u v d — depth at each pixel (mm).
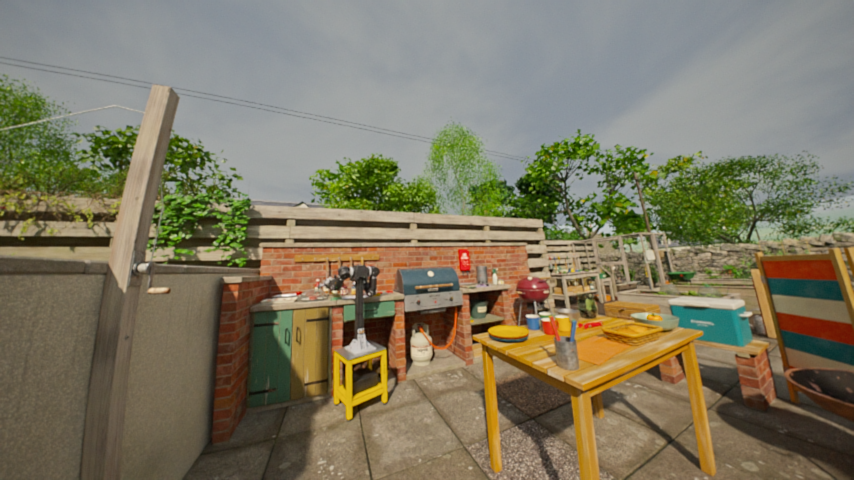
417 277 2614
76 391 653
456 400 1910
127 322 790
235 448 1396
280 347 1933
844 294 1168
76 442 638
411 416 1722
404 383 2249
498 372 2384
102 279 759
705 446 1053
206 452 1350
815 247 4912
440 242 3653
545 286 3077
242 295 1743
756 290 2732
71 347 645
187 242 2434
